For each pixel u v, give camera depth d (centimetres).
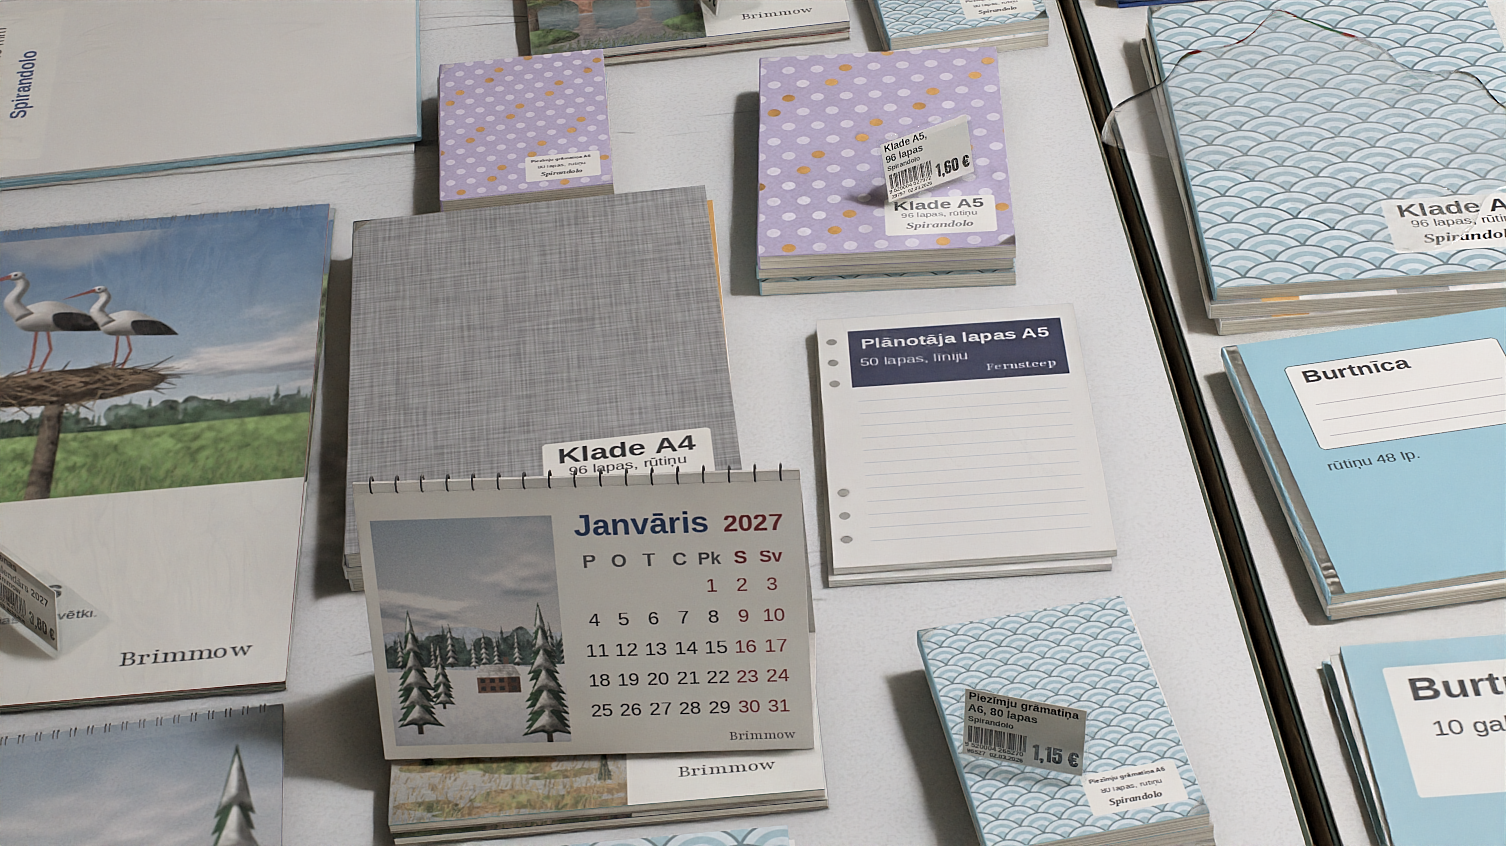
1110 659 143.6
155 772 143.9
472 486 136.4
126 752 145.1
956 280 171.5
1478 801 137.2
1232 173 173.7
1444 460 154.7
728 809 140.9
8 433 166.0
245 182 184.7
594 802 140.5
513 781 141.9
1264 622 149.7
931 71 184.0
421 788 141.9
